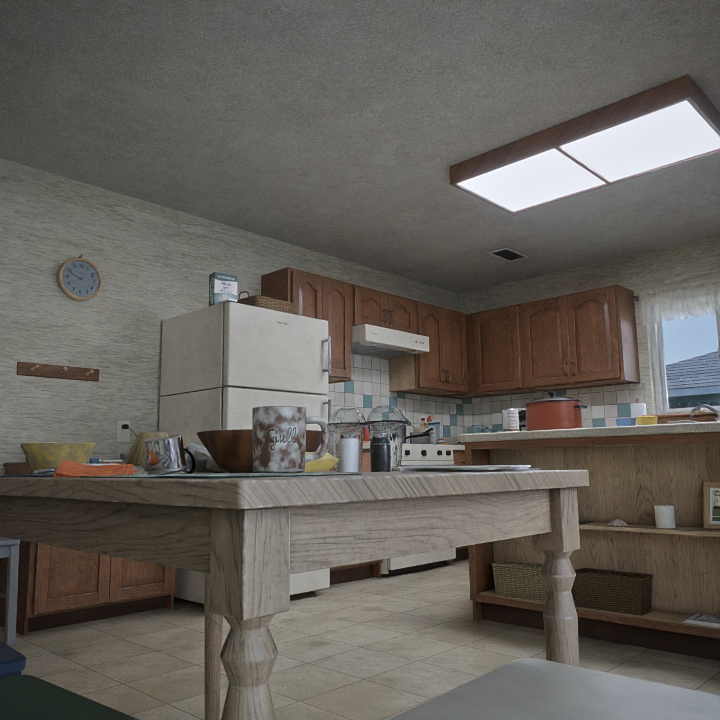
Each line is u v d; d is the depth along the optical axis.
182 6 2.461
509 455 3.449
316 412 4.092
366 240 5.048
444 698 0.892
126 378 4.025
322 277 4.884
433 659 2.651
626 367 5.159
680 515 2.848
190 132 3.387
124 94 3.036
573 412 3.488
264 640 0.719
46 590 3.167
